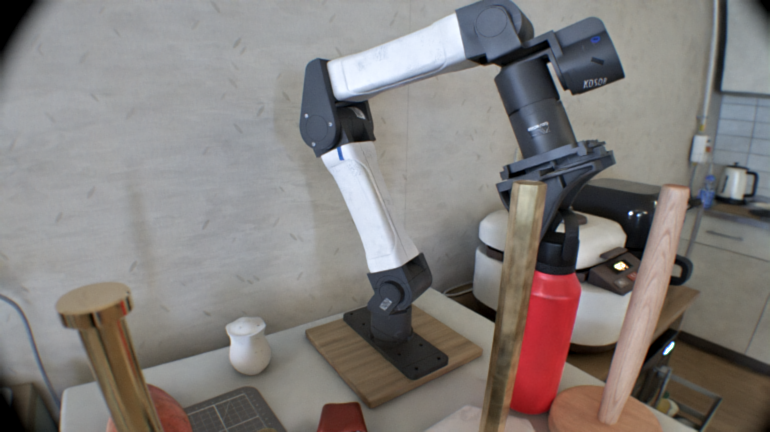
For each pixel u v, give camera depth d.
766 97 1.726
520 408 0.453
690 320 1.870
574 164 0.372
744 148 1.932
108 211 0.509
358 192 0.514
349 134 0.494
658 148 1.547
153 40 0.482
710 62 1.646
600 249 0.679
